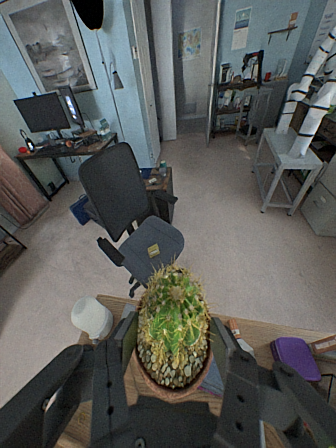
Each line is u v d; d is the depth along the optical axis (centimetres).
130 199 109.9
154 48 281.6
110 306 59.0
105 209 94.9
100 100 205.6
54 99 192.3
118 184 101.0
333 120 148.7
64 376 6.5
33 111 208.6
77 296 144.1
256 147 296.9
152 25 263.5
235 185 225.1
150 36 298.4
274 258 142.3
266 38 273.5
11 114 216.3
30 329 130.1
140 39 205.2
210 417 5.1
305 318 109.3
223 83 295.5
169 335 10.2
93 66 183.0
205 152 313.4
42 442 5.5
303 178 195.5
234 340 9.7
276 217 174.4
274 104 291.7
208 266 146.0
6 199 202.9
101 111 214.4
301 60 259.0
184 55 401.4
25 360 115.7
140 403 5.6
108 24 158.0
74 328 125.9
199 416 5.1
